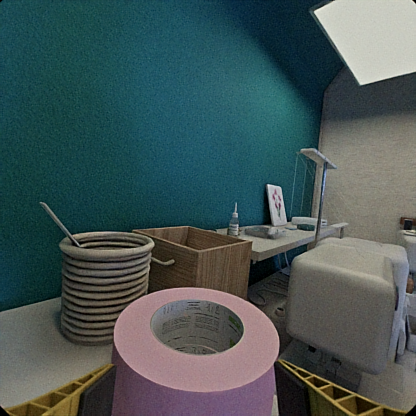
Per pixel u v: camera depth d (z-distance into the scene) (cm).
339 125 155.7
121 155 49.1
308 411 7.4
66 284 28.0
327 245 48.5
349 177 150.9
